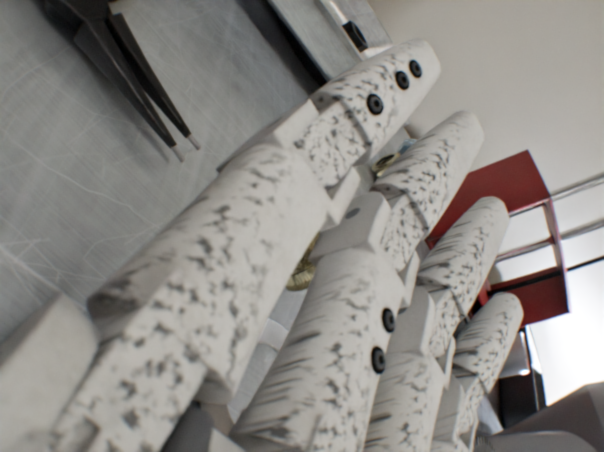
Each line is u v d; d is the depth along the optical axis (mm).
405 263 59
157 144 101
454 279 64
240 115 140
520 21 280
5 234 60
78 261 72
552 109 328
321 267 52
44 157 72
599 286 477
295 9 164
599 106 306
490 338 69
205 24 141
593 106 309
